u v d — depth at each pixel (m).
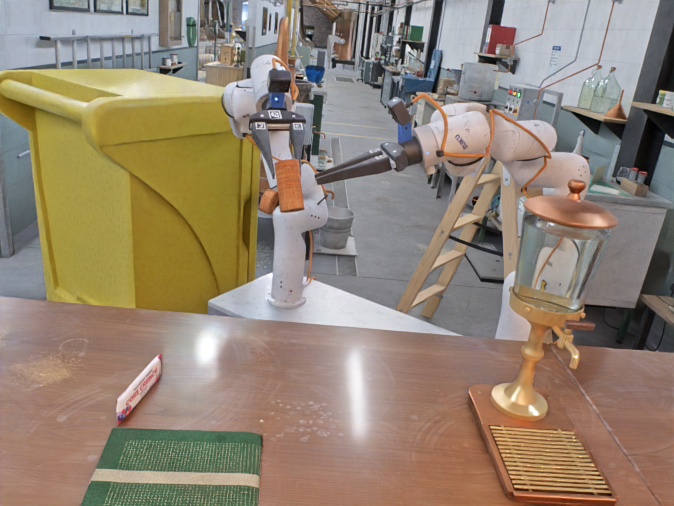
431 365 1.142
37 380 0.963
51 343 1.072
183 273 2.159
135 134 1.782
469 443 0.929
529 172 1.348
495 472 0.870
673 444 0.977
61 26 4.011
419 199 5.952
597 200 3.019
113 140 1.730
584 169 1.285
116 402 0.868
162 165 1.914
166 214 2.013
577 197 0.870
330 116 10.997
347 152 7.876
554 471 0.859
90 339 1.100
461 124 1.014
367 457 0.874
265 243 4.305
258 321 1.237
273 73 1.062
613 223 0.842
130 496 0.742
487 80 5.700
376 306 1.779
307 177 1.670
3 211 3.480
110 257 2.110
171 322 1.194
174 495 0.751
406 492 0.814
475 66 5.665
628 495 0.850
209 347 1.119
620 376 1.175
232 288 2.368
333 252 4.244
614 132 3.777
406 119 1.001
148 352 1.080
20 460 0.790
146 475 0.779
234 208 2.235
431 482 0.837
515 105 4.850
